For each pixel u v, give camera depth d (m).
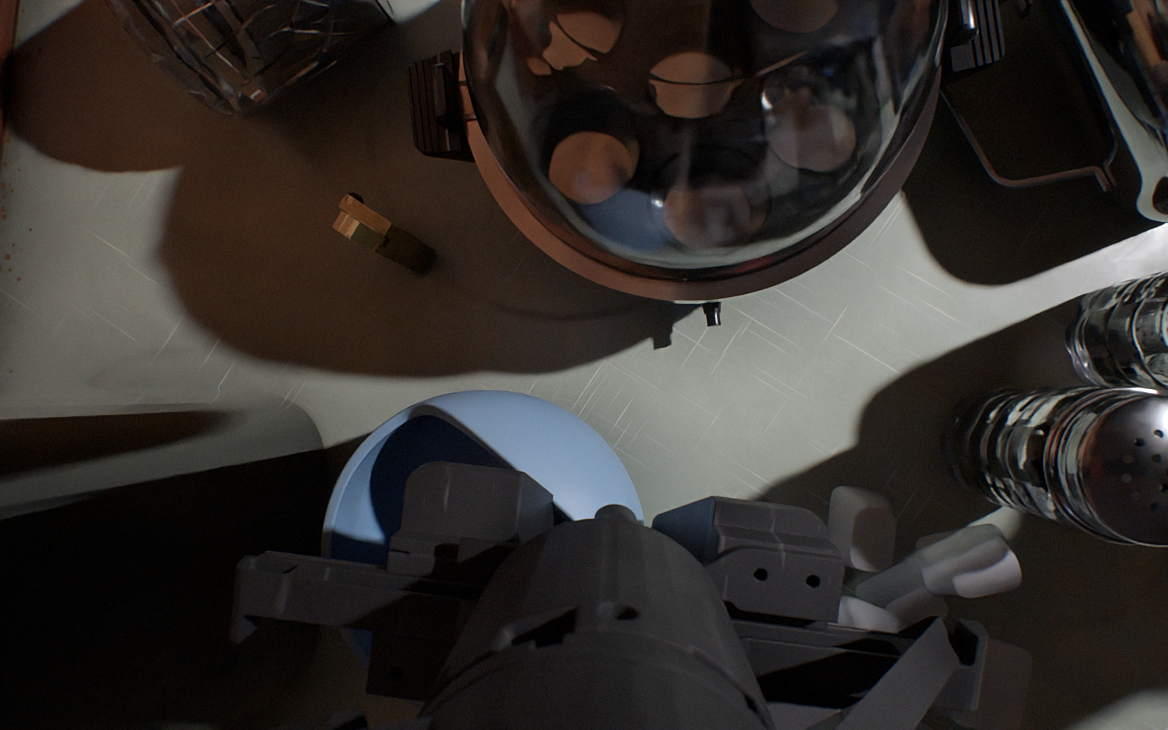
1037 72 0.288
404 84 0.318
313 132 0.323
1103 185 0.255
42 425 0.183
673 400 0.300
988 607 0.283
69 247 0.335
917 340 0.289
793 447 0.294
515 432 0.227
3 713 0.161
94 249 0.333
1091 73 0.239
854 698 0.165
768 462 0.294
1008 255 0.286
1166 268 0.279
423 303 0.314
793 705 0.166
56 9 0.340
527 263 0.309
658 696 0.077
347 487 0.257
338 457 0.316
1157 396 0.190
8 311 0.337
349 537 0.270
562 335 0.306
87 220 0.334
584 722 0.070
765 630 0.163
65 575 0.177
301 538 0.291
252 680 0.261
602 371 0.304
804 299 0.295
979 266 0.288
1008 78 0.289
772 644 0.154
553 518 0.224
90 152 0.335
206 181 0.328
